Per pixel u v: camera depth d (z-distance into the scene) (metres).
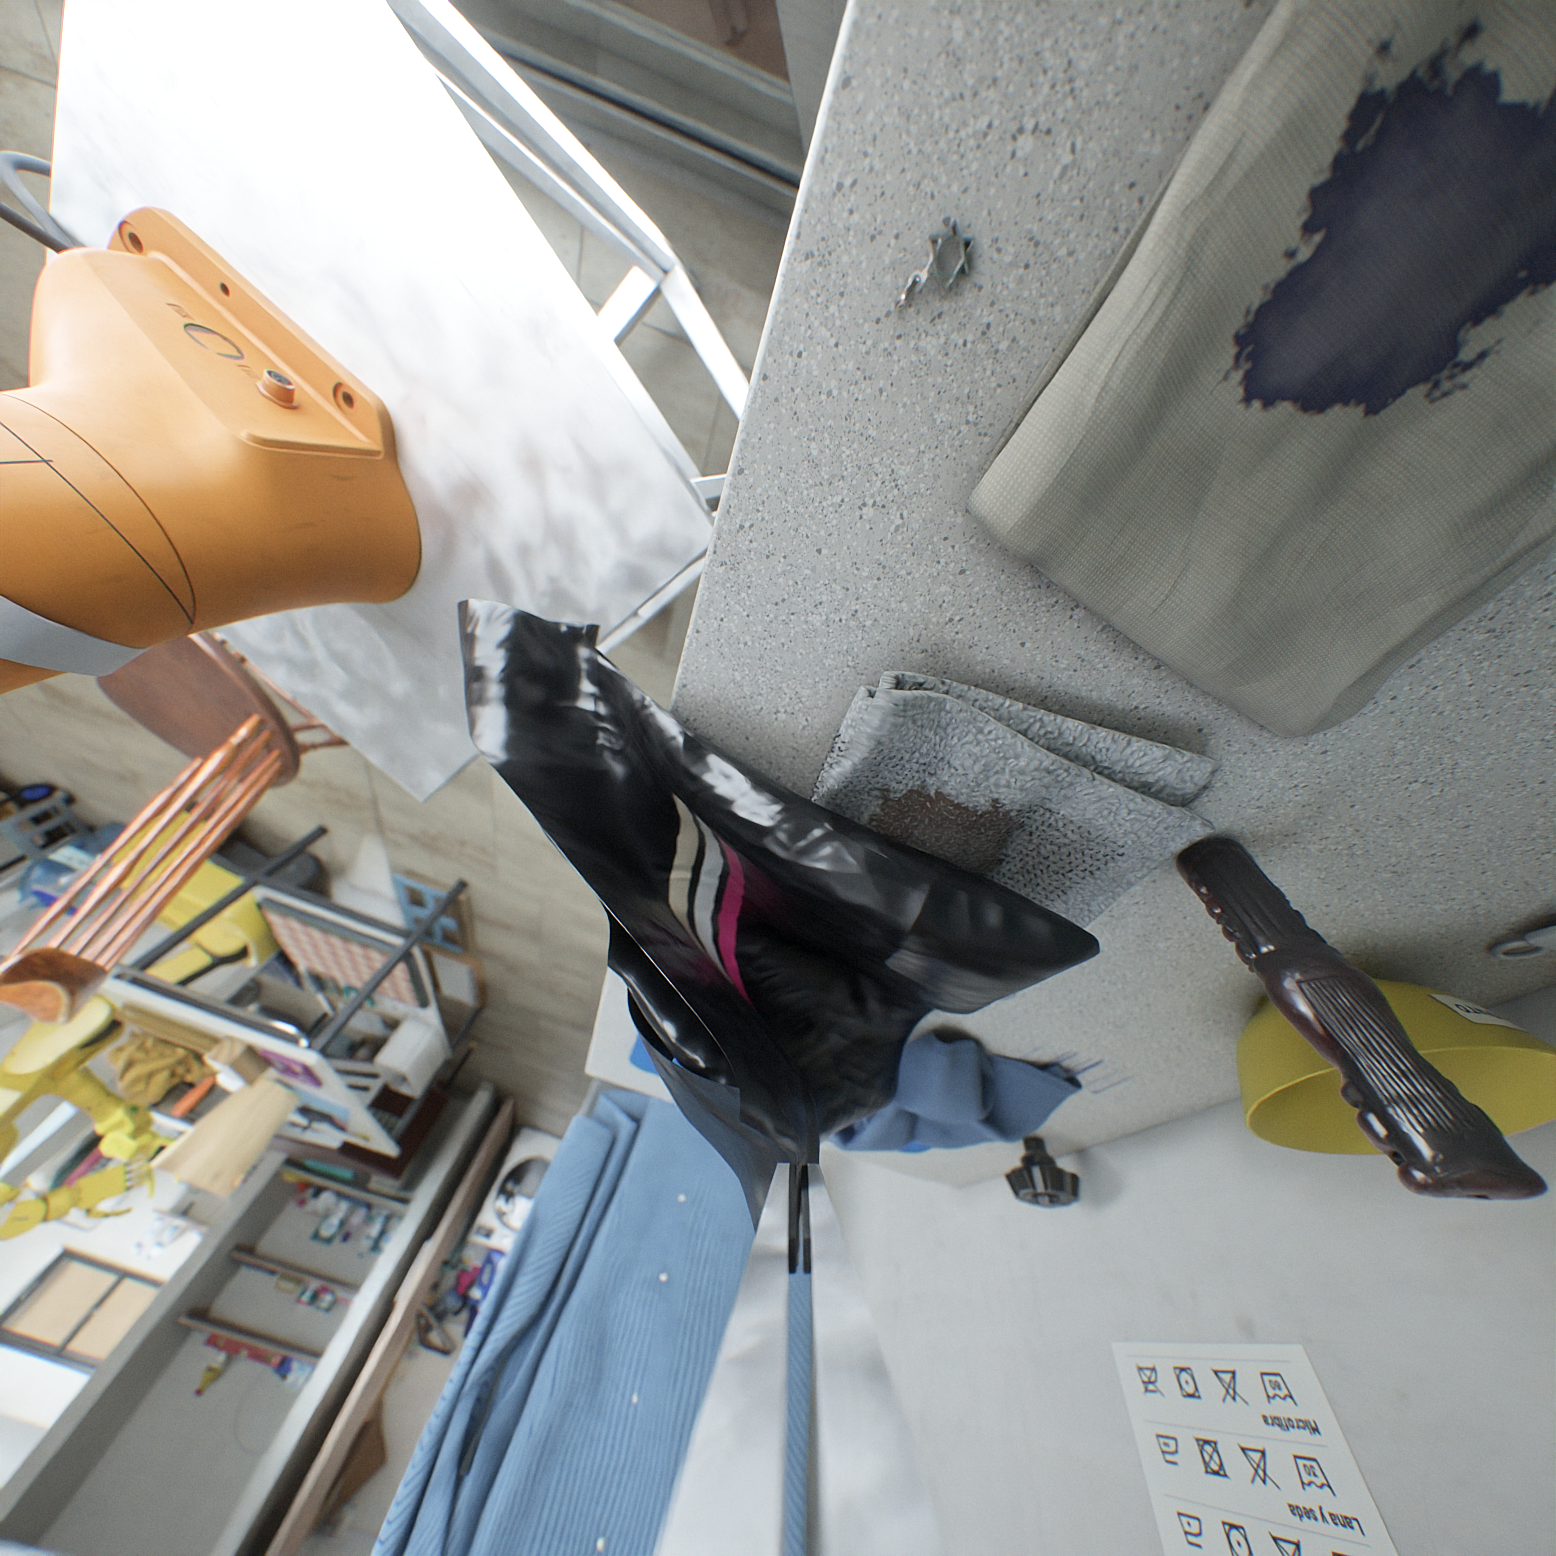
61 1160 3.500
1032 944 0.162
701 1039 0.169
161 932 2.127
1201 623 0.141
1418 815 0.181
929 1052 0.325
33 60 0.665
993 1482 0.387
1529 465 0.110
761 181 0.602
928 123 0.101
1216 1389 0.283
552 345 0.249
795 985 0.307
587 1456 0.534
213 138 0.214
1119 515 0.132
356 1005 1.464
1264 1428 0.257
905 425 0.136
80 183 0.231
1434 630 0.137
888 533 0.155
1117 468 0.125
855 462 0.144
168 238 0.235
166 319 0.224
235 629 0.403
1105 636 0.162
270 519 0.244
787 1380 0.613
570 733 0.229
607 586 0.328
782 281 0.122
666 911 0.245
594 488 0.290
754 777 0.187
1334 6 0.077
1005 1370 0.419
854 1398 0.063
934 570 0.159
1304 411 0.113
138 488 0.195
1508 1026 0.183
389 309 0.249
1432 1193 0.111
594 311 0.776
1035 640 0.167
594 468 0.283
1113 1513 0.304
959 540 0.152
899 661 0.181
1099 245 0.108
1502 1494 0.182
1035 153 0.101
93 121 0.215
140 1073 1.245
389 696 0.421
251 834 1.992
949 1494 0.418
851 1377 0.067
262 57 0.195
